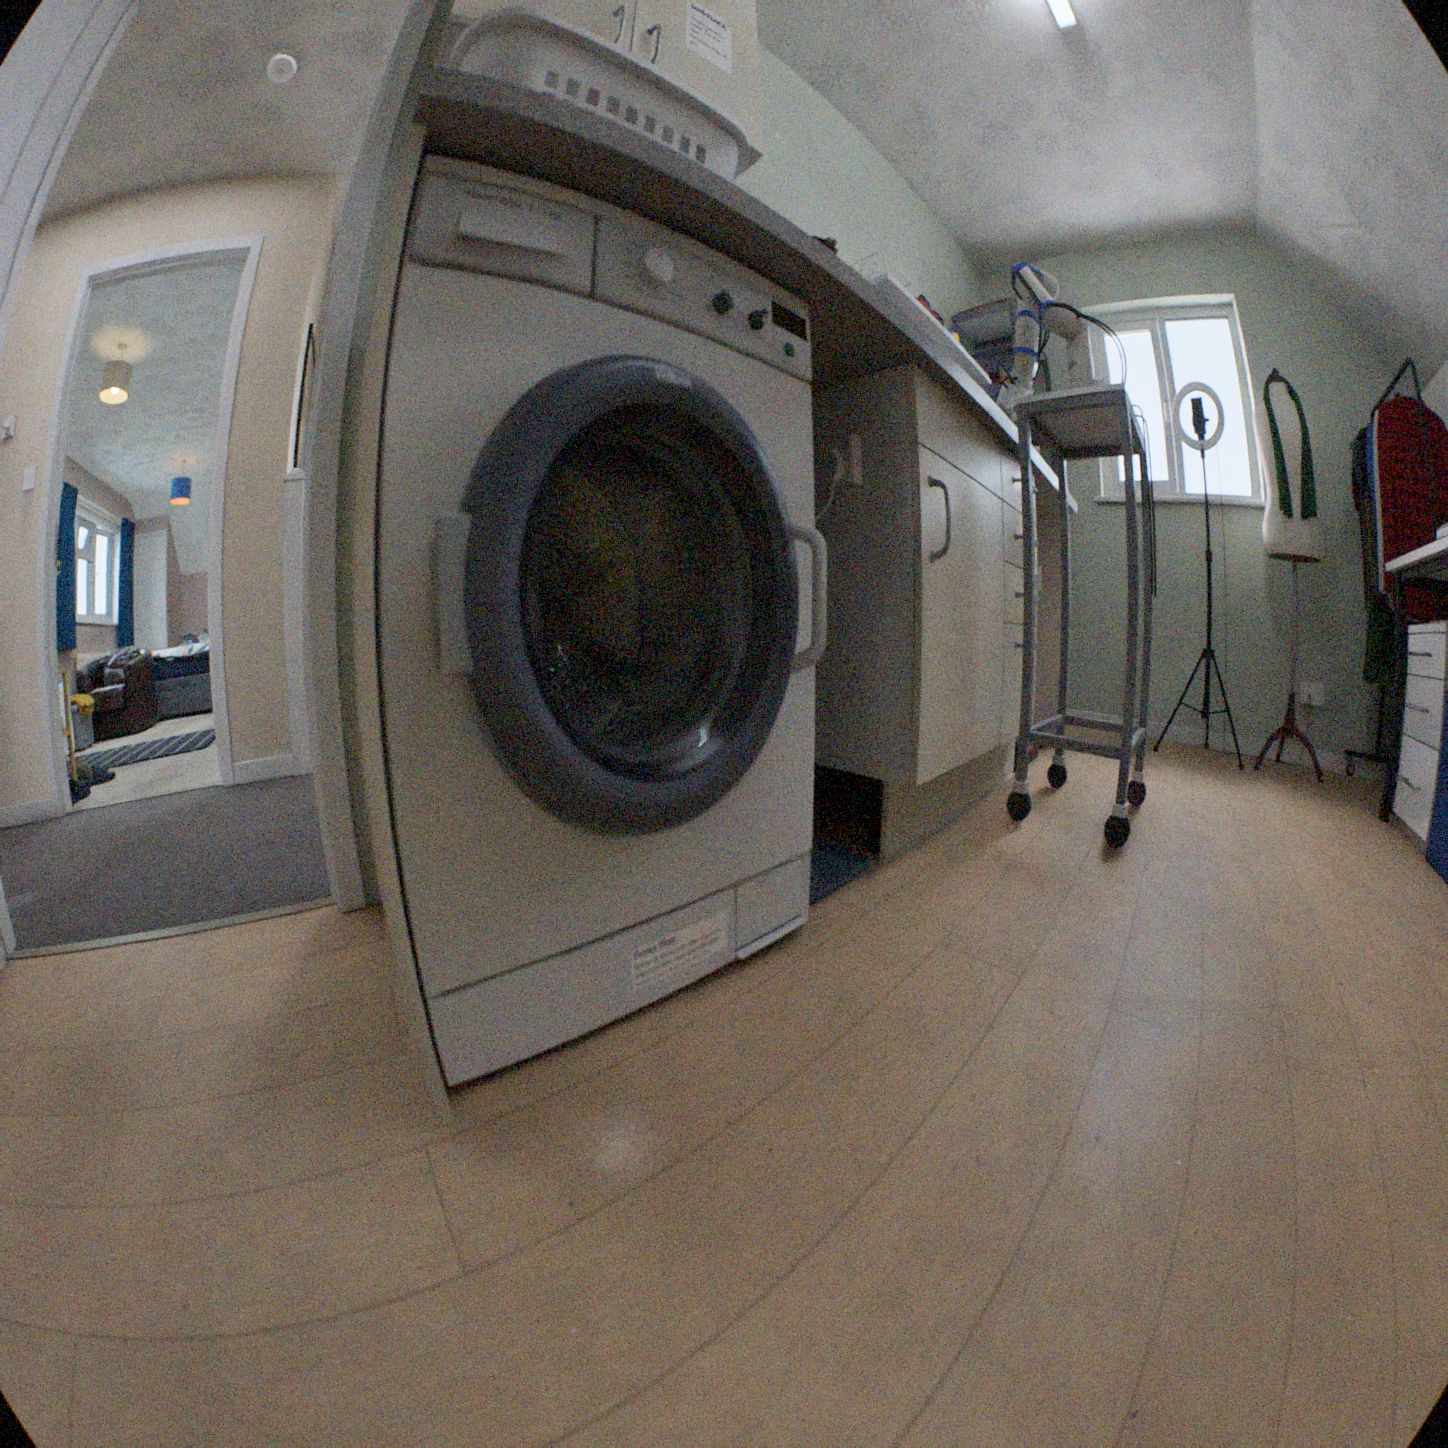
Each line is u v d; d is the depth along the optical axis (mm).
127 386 1387
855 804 1435
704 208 506
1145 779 1480
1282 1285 113
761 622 661
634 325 519
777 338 661
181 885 728
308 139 1038
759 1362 243
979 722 1189
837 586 1091
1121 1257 238
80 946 392
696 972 681
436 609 414
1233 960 523
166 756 1883
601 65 451
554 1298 281
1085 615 2389
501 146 358
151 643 3786
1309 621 1328
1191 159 958
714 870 682
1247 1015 411
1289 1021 358
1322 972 390
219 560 1355
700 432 560
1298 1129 225
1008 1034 543
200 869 819
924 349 825
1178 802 1225
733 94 832
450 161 341
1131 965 603
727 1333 266
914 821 1128
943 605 1000
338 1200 301
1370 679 947
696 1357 248
